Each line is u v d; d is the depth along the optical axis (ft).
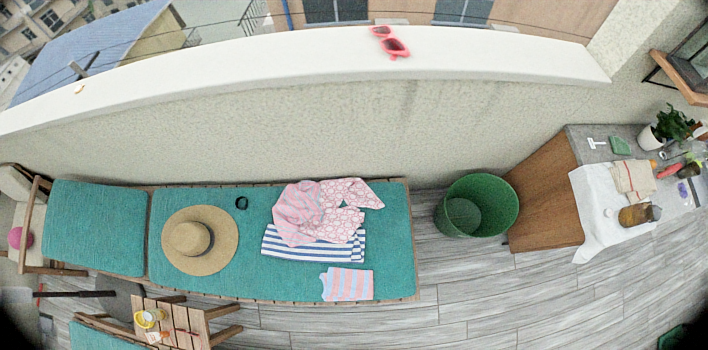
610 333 2.986
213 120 2.311
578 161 2.474
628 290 3.445
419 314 3.872
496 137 2.967
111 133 2.312
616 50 1.562
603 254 4.018
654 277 3.436
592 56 1.905
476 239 4.507
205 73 1.803
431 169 3.933
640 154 2.397
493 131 2.812
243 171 3.645
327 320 3.870
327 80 1.817
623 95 2.000
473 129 2.751
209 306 3.925
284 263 3.308
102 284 3.730
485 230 4.105
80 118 1.833
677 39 1.071
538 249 3.226
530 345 3.251
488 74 1.771
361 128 2.640
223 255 3.322
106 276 3.847
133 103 1.787
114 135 2.363
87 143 2.461
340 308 3.989
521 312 3.678
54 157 2.764
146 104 1.833
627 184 2.118
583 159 2.411
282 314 3.919
